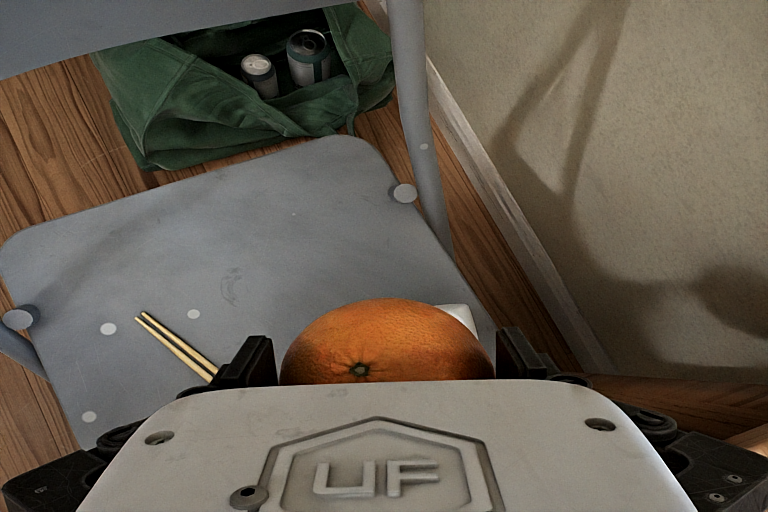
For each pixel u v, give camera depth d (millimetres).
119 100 821
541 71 694
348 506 92
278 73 1057
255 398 130
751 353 592
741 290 561
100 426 494
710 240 567
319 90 947
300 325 523
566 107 683
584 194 740
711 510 114
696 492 120
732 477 124
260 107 861
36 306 510
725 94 468
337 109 926
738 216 519
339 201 549
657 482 97
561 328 989
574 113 674
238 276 528
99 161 1004
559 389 129
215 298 522
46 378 545
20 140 1001
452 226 1026
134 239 528
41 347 503
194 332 515
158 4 360
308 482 99
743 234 524
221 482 99
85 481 134
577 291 896
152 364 507
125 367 505
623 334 826
